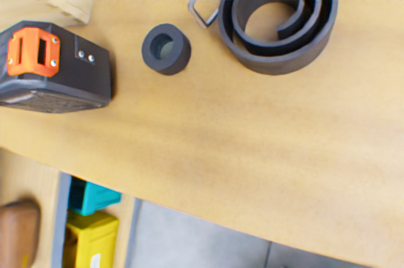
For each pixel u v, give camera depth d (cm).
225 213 19.2
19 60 16.1
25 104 21.1
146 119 22.9
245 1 17.4
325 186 16.5
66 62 18.4
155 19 23.3
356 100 16.0
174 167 21.3
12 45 16.2
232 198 19.1
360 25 16.1
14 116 32.1
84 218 99.0
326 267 82.7
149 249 113.0
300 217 17.0
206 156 20.2
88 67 20.5
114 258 106.4
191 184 20.6
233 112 19.5
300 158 17.3
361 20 16.1
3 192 79.5
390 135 15.0
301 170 17.2
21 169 75.4
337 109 16.5
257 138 18.6
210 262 100.6
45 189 69.6
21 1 22.6
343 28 16.6
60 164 27.3
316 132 17.0
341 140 16.3
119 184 23.6
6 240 59.6
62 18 26.3
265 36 18.9
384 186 14.9
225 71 20.1
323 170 16.6
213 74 20.5
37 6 23.6
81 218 98.4
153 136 22.4
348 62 16.4
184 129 21.2
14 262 61.3
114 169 24.0
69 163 26.7
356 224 15.4
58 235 70.3
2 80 16.6
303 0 14.9
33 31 15.8
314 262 84.6
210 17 20.4
